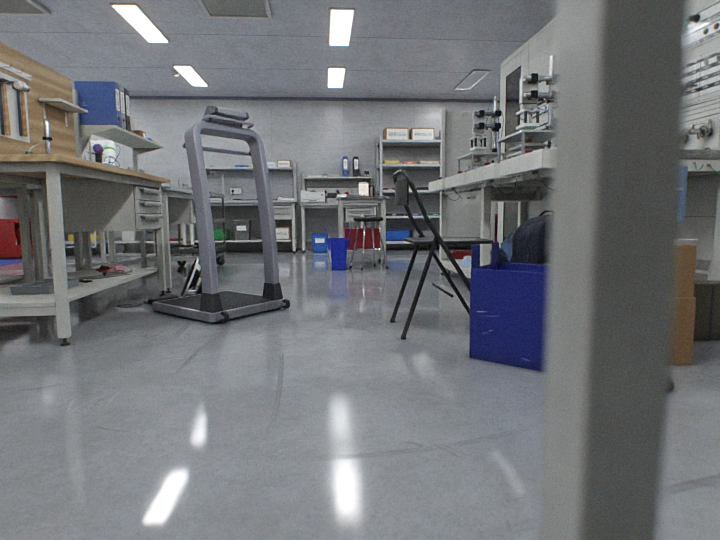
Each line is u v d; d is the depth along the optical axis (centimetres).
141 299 330.1
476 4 422.2
